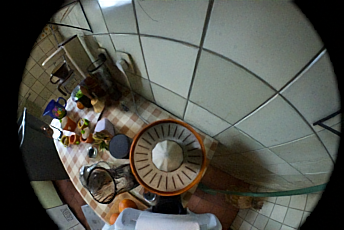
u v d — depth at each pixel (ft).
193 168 0.575
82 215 1.617
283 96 0.318
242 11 0.178
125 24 0.444
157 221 0.183
